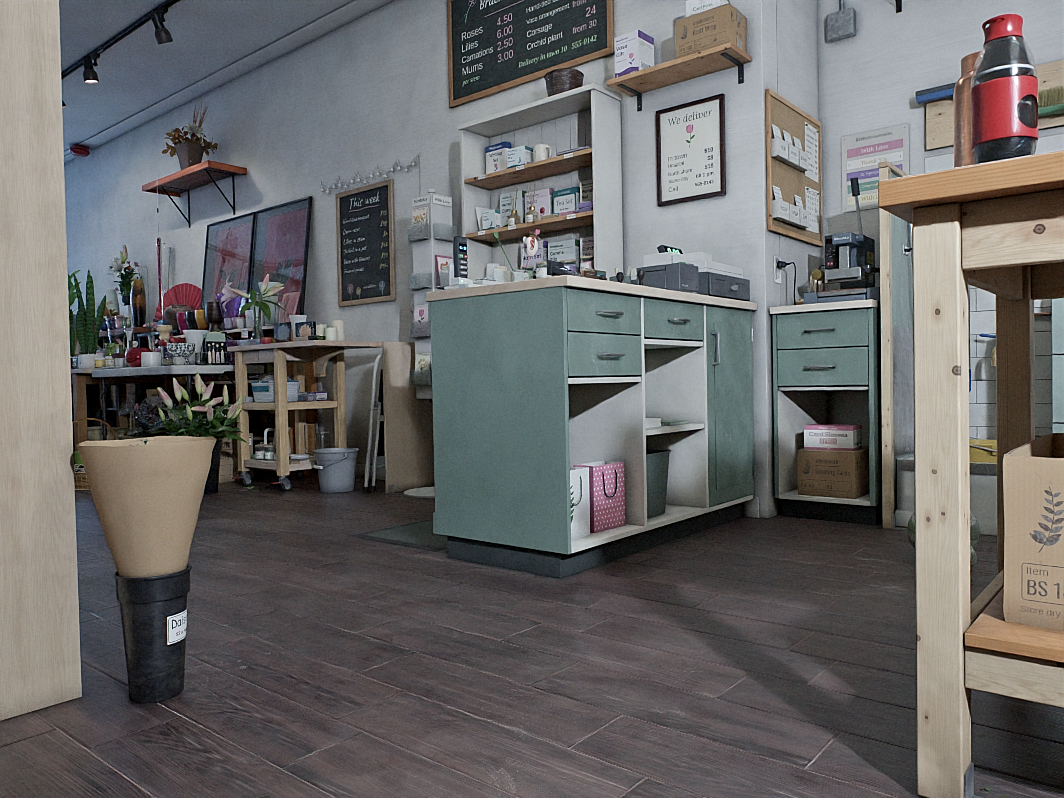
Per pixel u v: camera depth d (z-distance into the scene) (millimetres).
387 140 4863
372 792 1176
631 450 2724
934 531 1103
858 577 2362
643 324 2695
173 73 5861
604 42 3808
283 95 5559
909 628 1881
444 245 4277
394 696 1536
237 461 5085
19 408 1478
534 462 2440
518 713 1446
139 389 6598
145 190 6314
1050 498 1090
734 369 3223
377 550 2882
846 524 3212
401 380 4418
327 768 1253
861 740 1311
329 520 3538
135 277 7128
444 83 4531
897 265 3198
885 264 3069
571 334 2380
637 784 1189
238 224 5964
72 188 7976
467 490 2630
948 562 1093
